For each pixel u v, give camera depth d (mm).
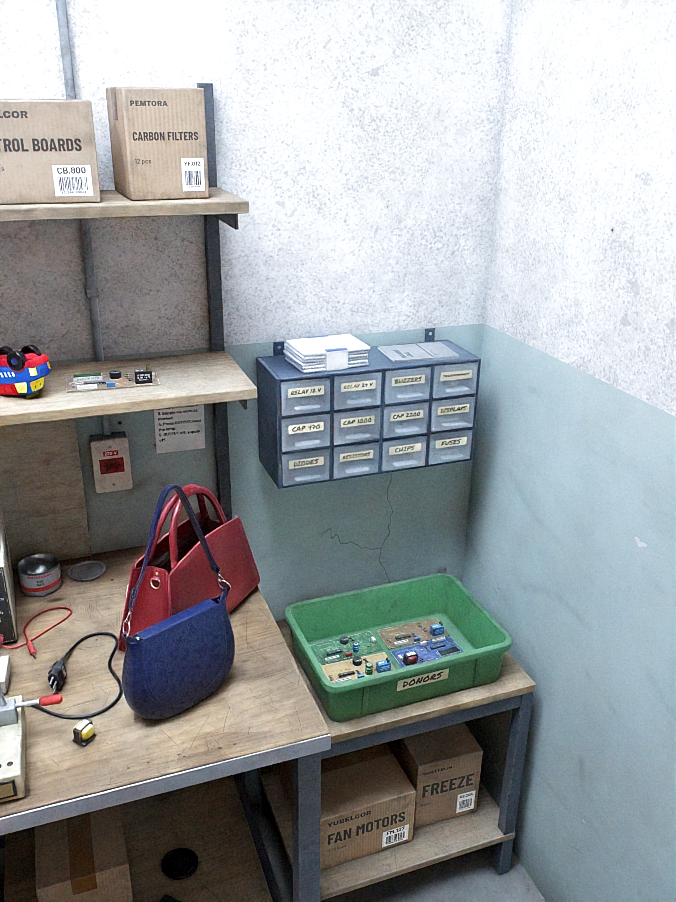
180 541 1516
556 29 1499
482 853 2070
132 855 1834
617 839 1639
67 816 1152
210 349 1668
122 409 1369
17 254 1480
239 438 1774
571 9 1452
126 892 1680
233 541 1534
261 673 1397
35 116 1209
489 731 2118
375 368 1651
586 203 1480
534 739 1903
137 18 1403
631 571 1492
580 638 1673
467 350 1892
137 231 1537
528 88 1603
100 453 1633
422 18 1570
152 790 1188
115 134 1355
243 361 1710
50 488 1656
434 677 1709
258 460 1811
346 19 1523
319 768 1334
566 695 1750
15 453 1604
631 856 1602
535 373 1707
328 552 1973
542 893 1960
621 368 1447
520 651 1913
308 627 1893
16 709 1216
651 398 1384
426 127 1655
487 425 1926
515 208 1699
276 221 1622
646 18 1285
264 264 1646
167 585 1365
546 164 1579
